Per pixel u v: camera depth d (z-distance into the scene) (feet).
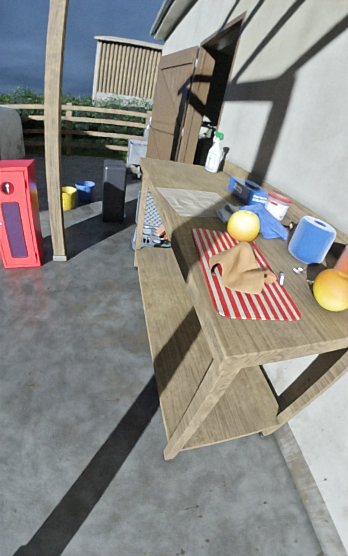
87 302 5.085
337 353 2.496
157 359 3.562
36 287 5.101
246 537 2.234
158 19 9.827
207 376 1.567
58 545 1.835
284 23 2.772
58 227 5.468
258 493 2.717
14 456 2.492
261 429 2.919
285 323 1.359
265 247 2.167
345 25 1.819
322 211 2.720
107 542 1.996
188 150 8.958
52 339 4.146
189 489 2.679
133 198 10.798
